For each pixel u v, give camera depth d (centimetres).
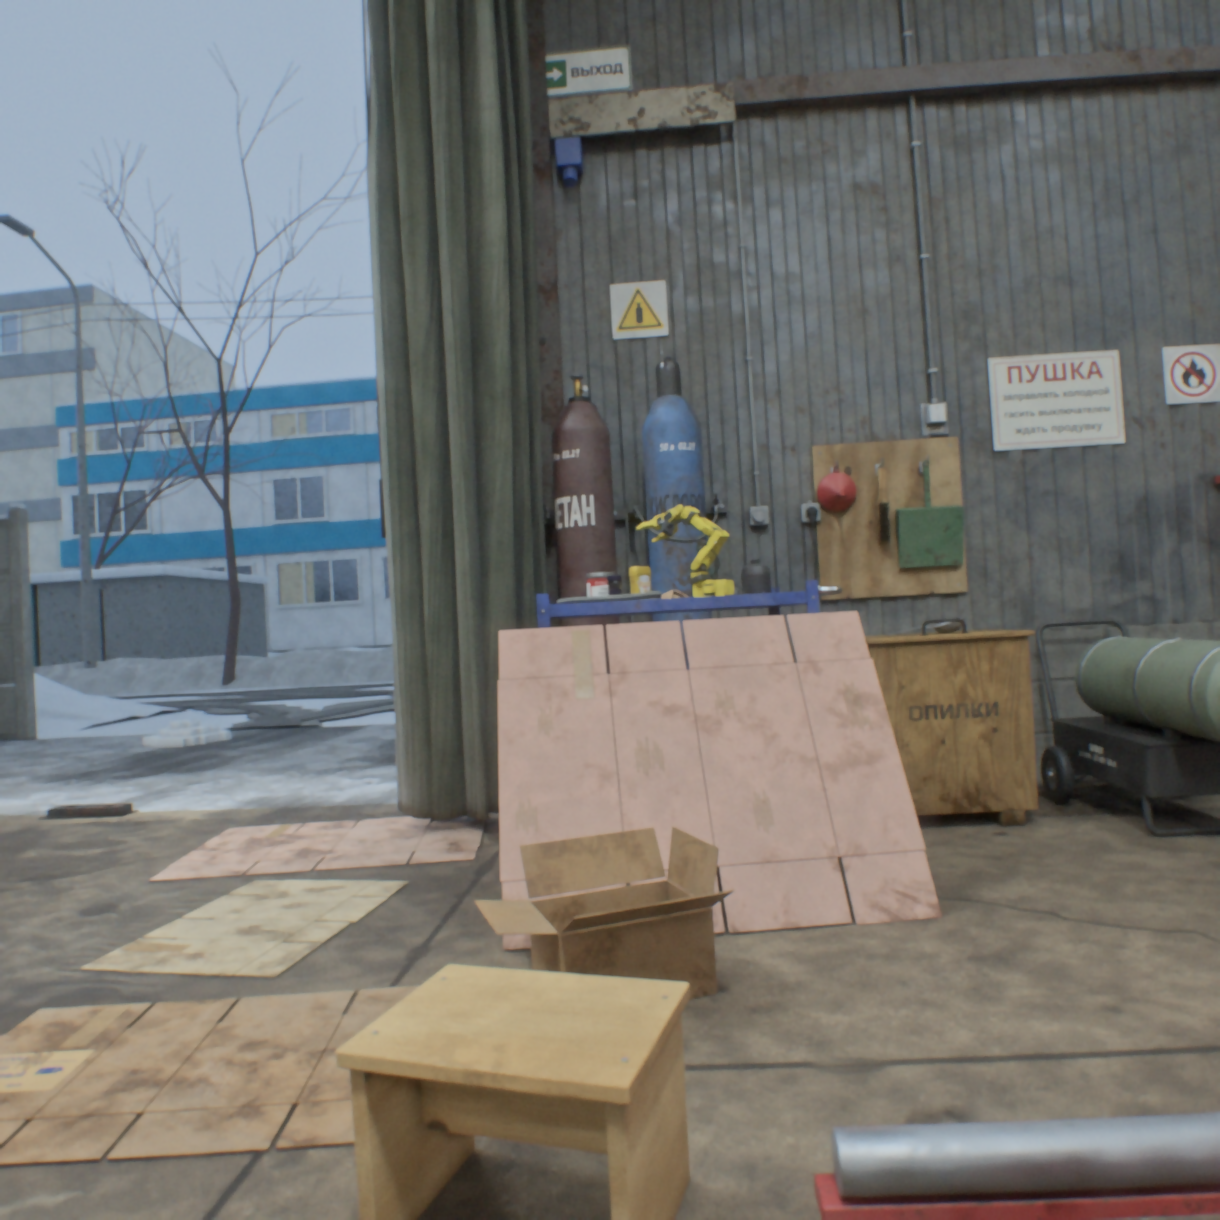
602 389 350.9
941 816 297.0
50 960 199.4
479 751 307.4
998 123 341.0
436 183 315.0
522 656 234.8
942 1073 131.1
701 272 348.4
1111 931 183.3
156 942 207.7
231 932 212.8
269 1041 152.5
